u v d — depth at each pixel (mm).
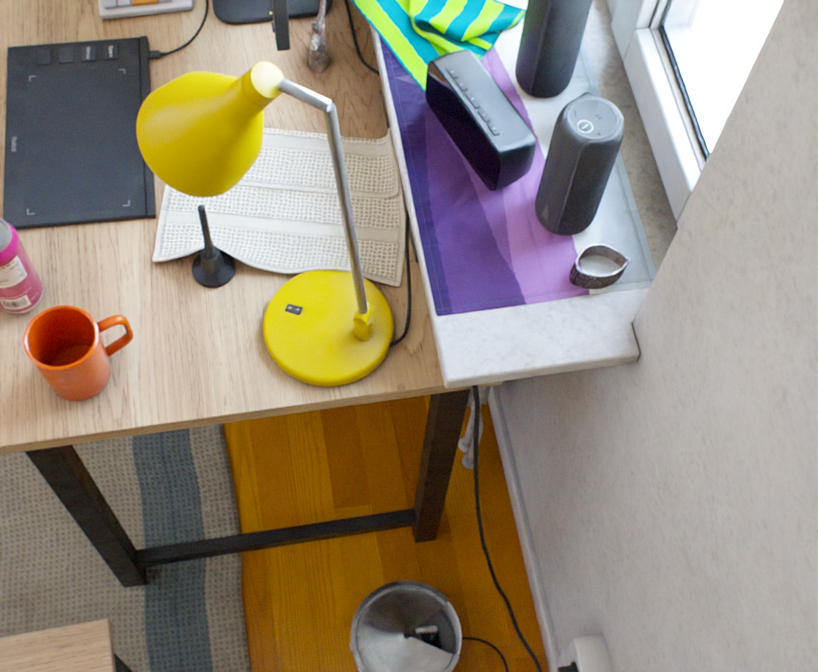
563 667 1566
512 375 1216
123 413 1299
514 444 1992
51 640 1479
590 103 1148
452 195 1307
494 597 1956
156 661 1880
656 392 1195
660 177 1332
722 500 1051
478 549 1993
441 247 1274
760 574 986
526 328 1232
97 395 1308
